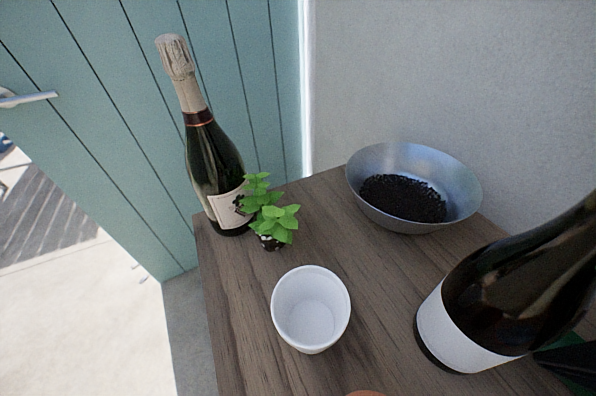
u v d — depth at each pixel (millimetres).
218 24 694
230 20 703
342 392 261
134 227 958
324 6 693
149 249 1062
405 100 534
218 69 766
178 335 1051
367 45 586
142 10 599
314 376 272
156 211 964
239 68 795
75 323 1104
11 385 938
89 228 1537
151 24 623
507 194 401
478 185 373
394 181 479
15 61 546
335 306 299
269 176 1160
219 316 325
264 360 285
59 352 1018
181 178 931
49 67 578
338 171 557
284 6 752
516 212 397
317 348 227
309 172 1233
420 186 461
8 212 1676
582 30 272
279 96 930
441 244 398
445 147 480
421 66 471
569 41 283
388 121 604
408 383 265
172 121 790
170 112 771
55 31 549
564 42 287
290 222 290
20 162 2161
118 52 623
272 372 276
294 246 405
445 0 393
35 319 1124
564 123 310
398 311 321
